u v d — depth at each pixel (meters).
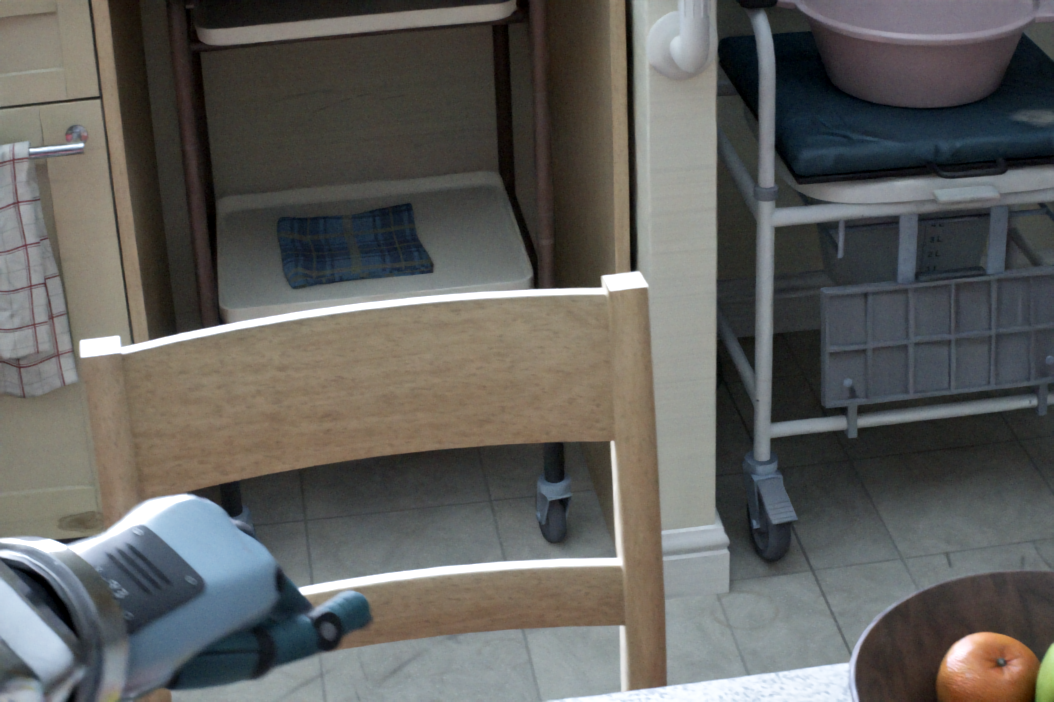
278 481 2.910
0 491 2.520
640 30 2.327
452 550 2.745
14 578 0.599
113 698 0.616
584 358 1.494
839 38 2.558
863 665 1.177
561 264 2.976
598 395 1.503
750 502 2.687
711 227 2.417
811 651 2.519
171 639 0.648
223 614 0.667
